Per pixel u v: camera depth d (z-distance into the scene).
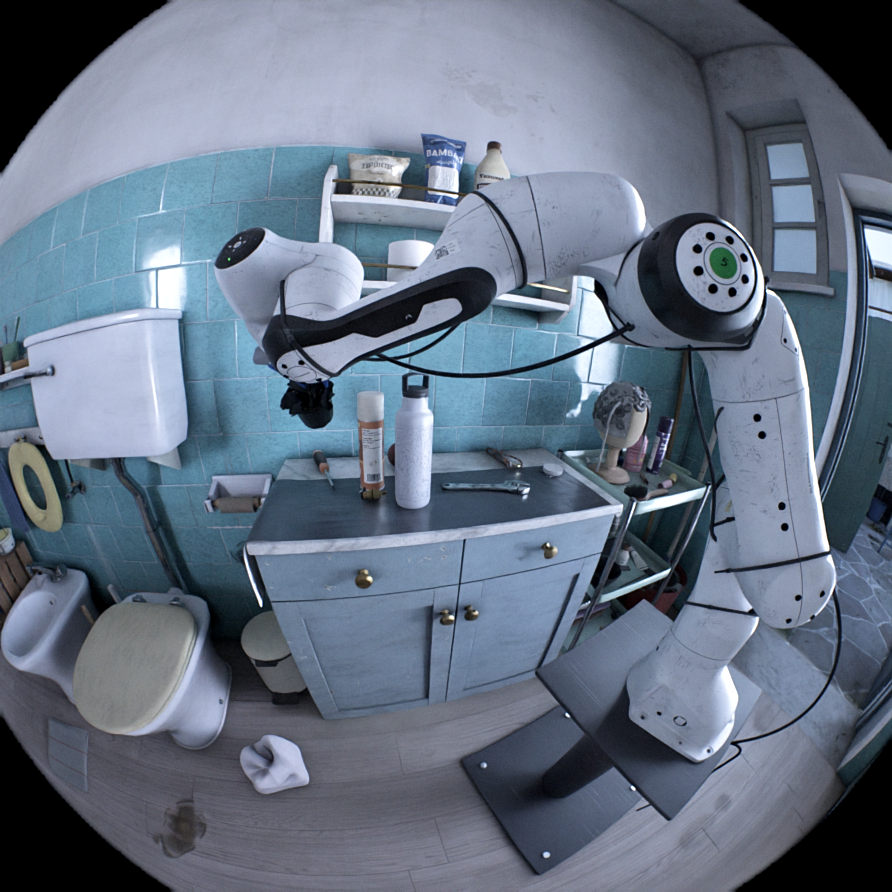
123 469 0.582
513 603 0.736
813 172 0.478
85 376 0.423
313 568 0.527
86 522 0.647
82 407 0.440
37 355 0.343
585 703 0.390
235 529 0.834
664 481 0.867
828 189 0.399
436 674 0.762
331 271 0.305
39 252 0.319
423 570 0.599
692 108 0.693
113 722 0.279
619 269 0.248
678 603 1.280
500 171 0.608
